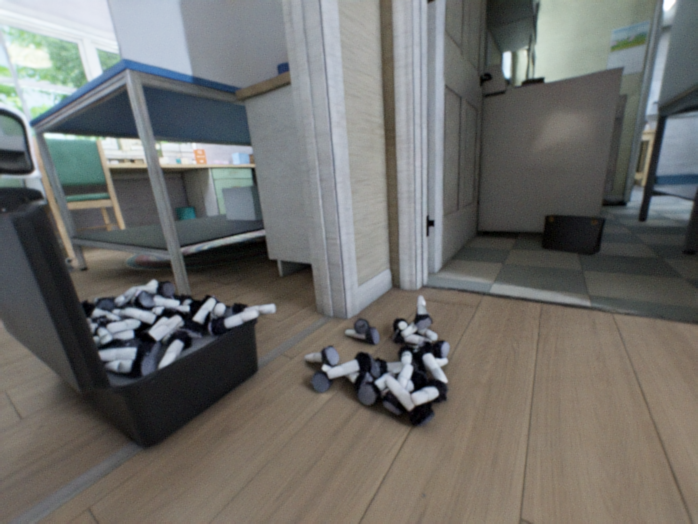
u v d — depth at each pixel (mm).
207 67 1235
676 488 410
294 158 1241
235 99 1373
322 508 418
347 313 981
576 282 1147
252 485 458
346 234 928
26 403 685
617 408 550
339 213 891
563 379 634
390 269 1233
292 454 506
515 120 1845
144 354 537
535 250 1628
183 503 439
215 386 623
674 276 1135
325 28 764
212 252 2188
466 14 1389
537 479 435
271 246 1471
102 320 693
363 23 917
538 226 1928
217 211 3625
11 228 373
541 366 681
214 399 626
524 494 417
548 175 1827
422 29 982
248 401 639
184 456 517
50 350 467
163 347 632
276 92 1200
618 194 3244
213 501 438
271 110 1240
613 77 1563
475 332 845
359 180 980
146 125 1090
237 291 1329
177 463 505
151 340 605
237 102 1391
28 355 903
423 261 1198
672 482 418
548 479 434
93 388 447
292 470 477
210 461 504
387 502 420
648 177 2091
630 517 381
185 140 2396
